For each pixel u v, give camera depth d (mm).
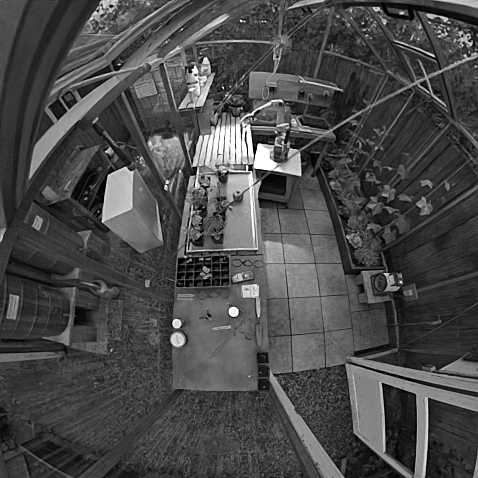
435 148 960
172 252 2029
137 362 1634
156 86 1597
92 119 249
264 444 1395
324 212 2249
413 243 1528
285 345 1734
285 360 1687
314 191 2364
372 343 1727
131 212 1359
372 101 1412
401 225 1276
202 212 1179
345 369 1645
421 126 1012
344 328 1786
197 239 1095
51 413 1287
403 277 1713
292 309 1848
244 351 982
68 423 1284
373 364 1229
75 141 1519
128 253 2018
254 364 960
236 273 1124
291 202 2280
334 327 1790
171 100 815
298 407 1531
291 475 1238
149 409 1479
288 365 1671
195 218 1029
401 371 907
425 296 1377
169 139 2780
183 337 954
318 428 1444
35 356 1119
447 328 1068
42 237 242
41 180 215
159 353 1678
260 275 1122
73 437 1227
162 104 1904
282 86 1446
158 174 814
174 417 1471
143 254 2017
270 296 1889
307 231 2144
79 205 1500
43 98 66
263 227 2144
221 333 1012
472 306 746
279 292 1903
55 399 1367
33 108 64
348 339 1747
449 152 830
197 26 389
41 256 1042
